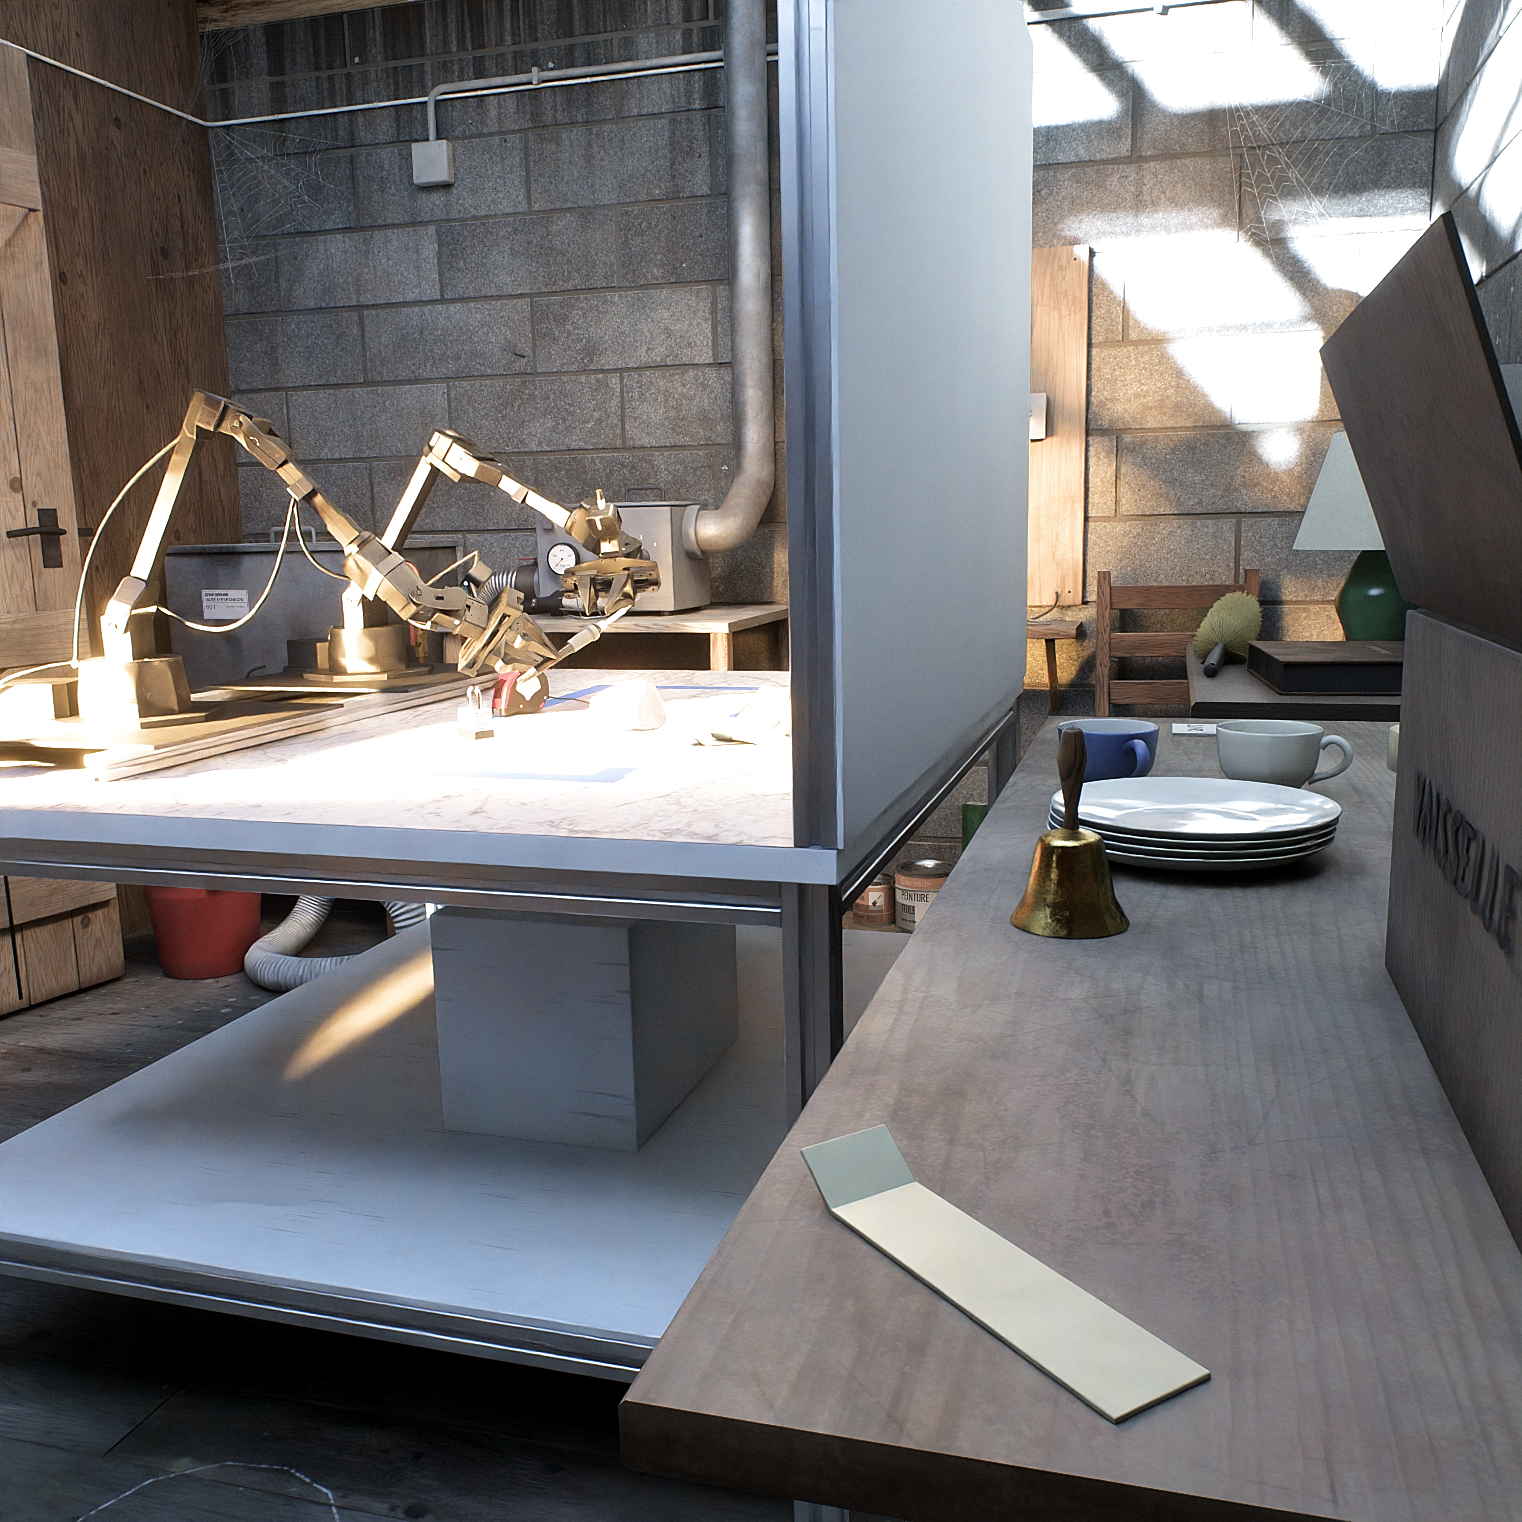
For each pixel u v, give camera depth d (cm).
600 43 338.0
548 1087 172.8
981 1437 36.7
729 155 321.5
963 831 312.5
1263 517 315.6
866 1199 49.3
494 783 150.7
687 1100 186.3
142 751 161.4
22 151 281.2
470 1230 152.9
